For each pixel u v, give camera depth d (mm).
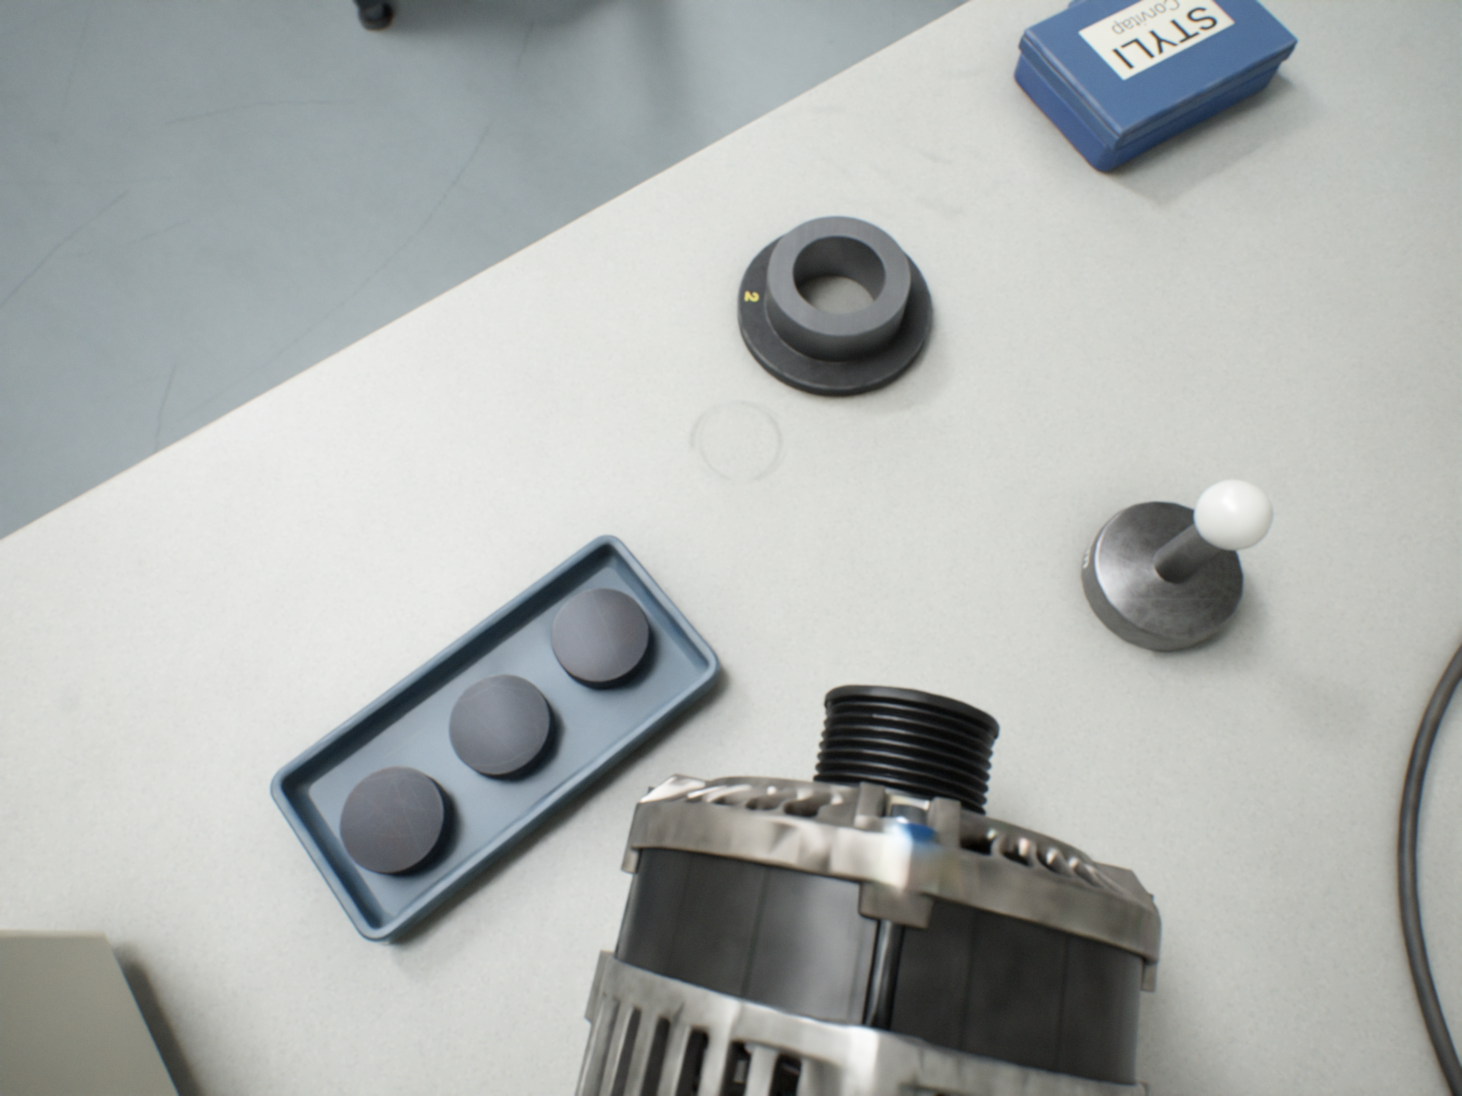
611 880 381
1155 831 388
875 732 300
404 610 418
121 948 372
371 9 1630
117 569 424
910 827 234
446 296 472
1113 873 291
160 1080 335
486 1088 356
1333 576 425
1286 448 446
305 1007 365
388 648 412
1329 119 511
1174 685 408
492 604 419
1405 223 489
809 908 240
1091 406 453
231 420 449
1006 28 532
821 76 1623
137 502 435
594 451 444
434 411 451
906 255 472
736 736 400
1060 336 466
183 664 410
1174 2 498
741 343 464
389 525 431
